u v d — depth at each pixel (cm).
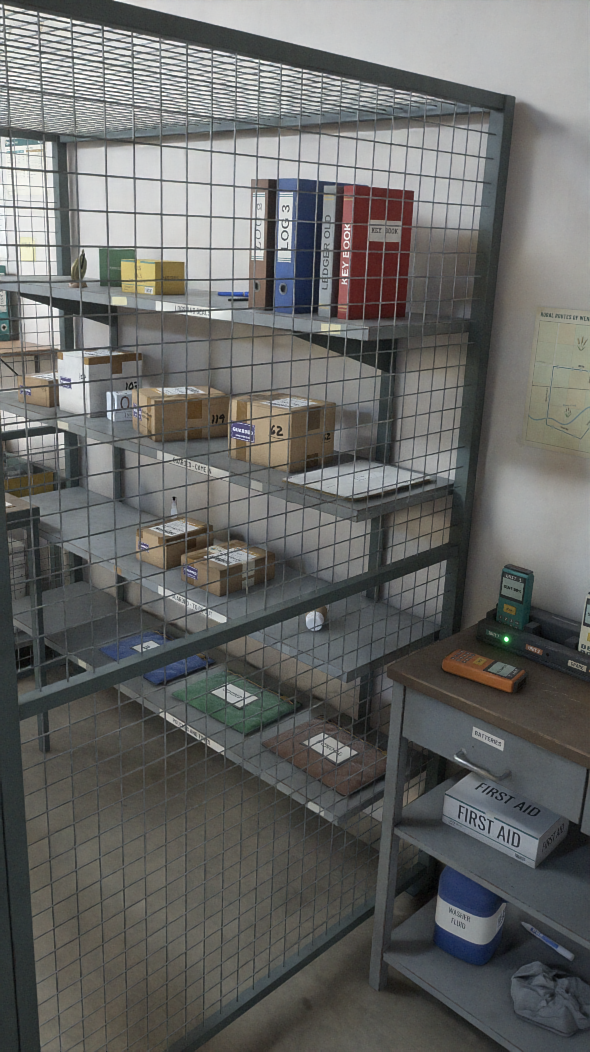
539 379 208.1
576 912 185.8
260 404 230.2
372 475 223.0
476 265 207.5
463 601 236.5
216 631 172.5
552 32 190.5
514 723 177.6
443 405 209.3
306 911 251.8
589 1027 201.5
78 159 317.6
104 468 344.7
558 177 195.8
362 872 268.0
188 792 302.9
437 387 229.0
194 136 273.7
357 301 200.6
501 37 198.7
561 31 189.1
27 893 153.6
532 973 211.8
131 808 293.4
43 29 317.1
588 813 172.1
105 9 125.2
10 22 330.5
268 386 272.4
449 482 225.5
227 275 275.5
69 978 226.5
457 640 212.6
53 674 378.6
